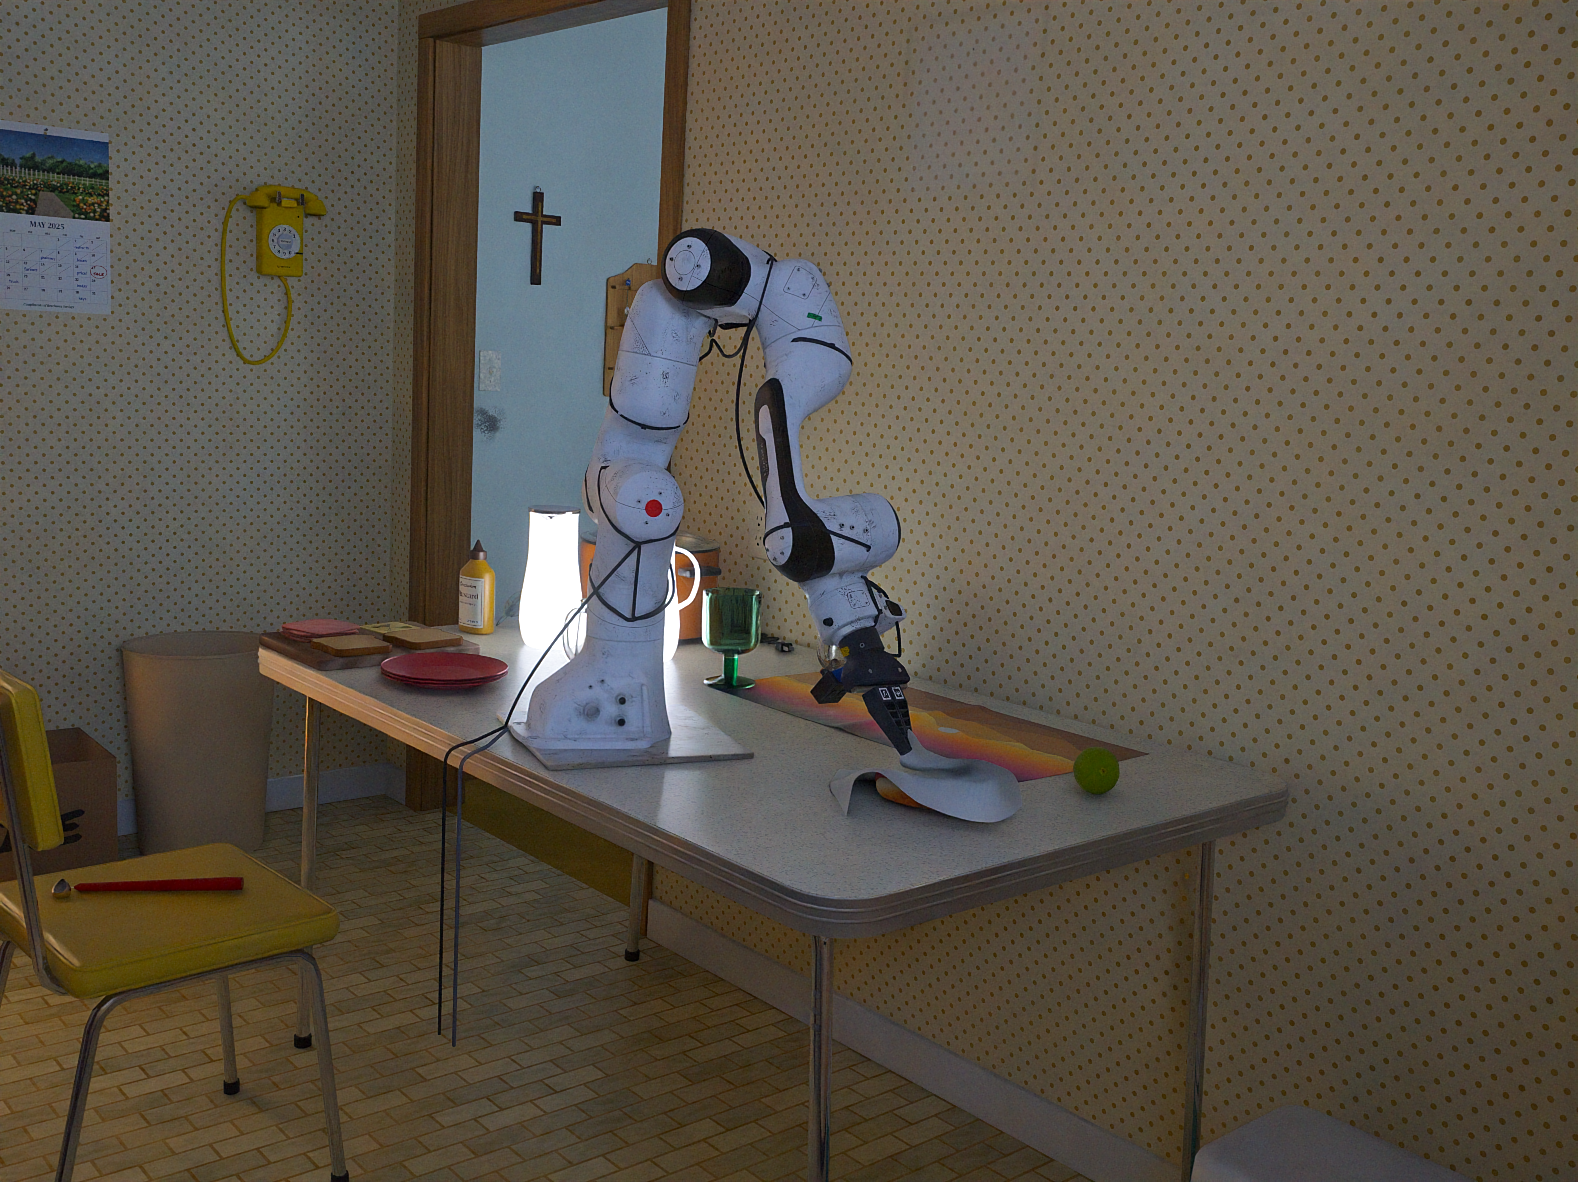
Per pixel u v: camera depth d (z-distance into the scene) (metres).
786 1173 2.480
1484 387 1.959
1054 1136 2.564
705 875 1.730
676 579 2.842
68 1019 2.878
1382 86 2.035
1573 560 1.890
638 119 4.582
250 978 3.101
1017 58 2.495
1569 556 1.894
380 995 3.056
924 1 2.640
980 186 2.572
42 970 2.069
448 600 4.185
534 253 4.408
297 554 4.106
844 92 2.802
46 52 3.522
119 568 3.811
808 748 2.187
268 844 3.901
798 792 1.967
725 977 3.219
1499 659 1.967
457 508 4.158
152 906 2.261
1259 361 2.199
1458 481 1.992
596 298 4.586
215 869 2.427
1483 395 1.961
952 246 2.628
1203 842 1.999
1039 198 2.480
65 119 3.570
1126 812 1.959
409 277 4.093
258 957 2.211
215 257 3.842
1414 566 2.044
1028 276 2.507
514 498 4.512
